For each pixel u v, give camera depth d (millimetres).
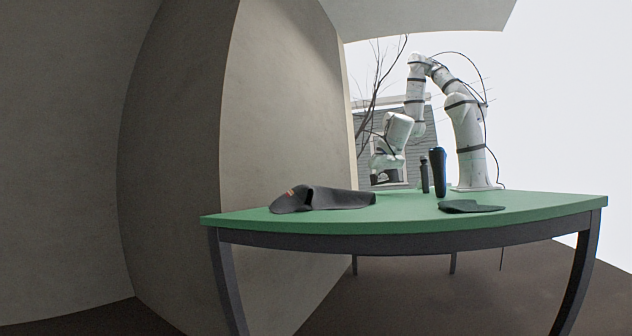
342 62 2227
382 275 1523
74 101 641
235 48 643
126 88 1006
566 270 752
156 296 781
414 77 962
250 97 736
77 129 693
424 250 281
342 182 1770
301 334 837
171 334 673
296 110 1087
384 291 1251
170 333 678
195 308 646
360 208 476
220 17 661
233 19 626
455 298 983
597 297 340
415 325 817
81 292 560
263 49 810
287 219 371
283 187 919
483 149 705
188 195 641
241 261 625
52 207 519
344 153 1905
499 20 1501
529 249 1331
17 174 291
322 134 1421
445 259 1643
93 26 590
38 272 318
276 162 883
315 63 1405
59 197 574
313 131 1281
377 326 866
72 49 509
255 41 753
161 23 942
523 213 222
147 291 825
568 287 189
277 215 433
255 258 692
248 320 589
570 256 884
